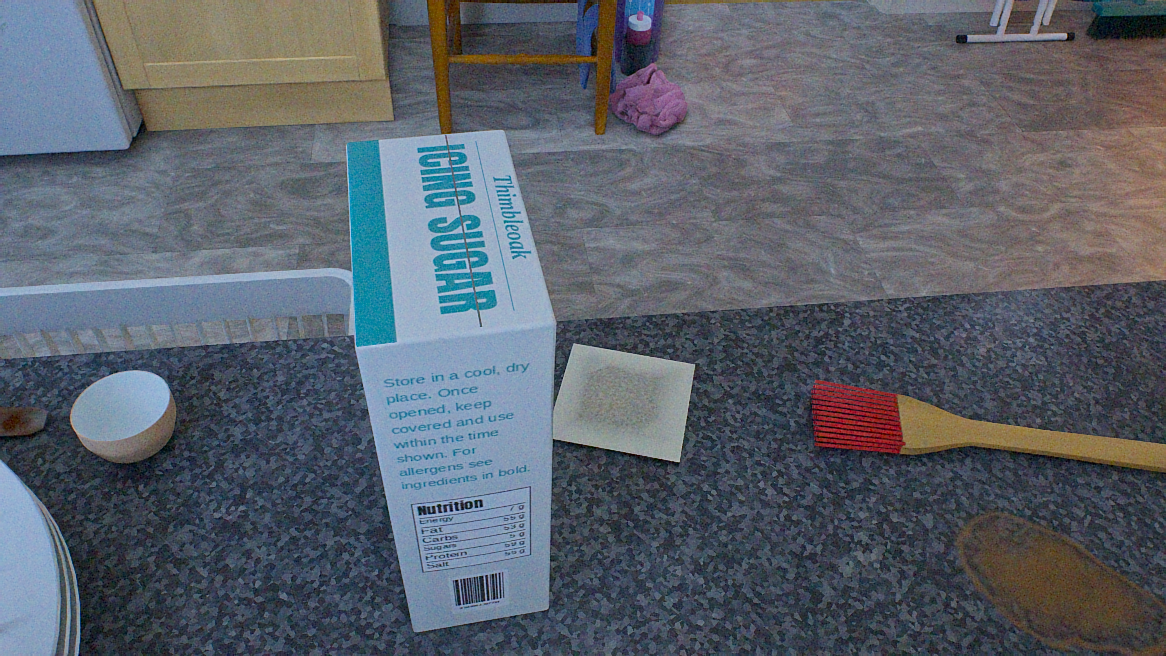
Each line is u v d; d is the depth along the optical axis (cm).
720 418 44.2
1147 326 50.1
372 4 199.6
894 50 266.0
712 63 255.8
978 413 45.1
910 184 217.3
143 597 36.3
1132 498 41.7
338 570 37.5
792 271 192.6
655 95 231.4
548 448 28.9
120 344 169.9
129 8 193.2
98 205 199.4
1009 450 43.0
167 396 41.9
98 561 37.3
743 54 260.3
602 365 45.8
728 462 42.3
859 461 42.6
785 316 49.5
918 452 42.5
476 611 35.3
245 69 206.1
